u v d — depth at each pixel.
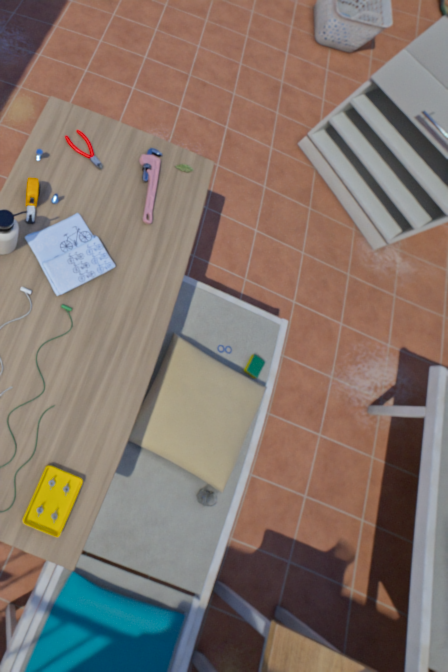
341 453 1.691
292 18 2.530
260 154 2.167
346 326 1.874
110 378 1.070
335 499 1.632
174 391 1.369
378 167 1.820
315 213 2.062
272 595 1.519
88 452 1.014
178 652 1.198
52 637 1.214
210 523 1.334
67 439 1.024
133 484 1.380
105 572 1.284
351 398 1.767
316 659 1.120
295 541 1.582
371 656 1.456
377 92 1.780
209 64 2.363
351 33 2.305
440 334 1.863
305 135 2.220
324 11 2.392
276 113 2.262
